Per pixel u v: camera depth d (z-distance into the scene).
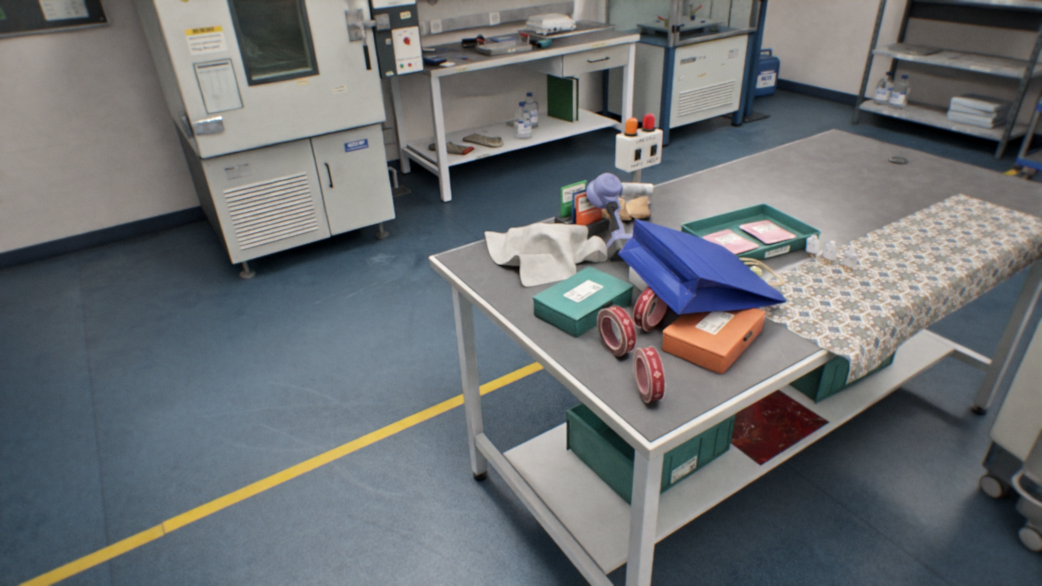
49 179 3.642
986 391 2.333
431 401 2.571
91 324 3.161
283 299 3.290
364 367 2.778
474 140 4.565
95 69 3.544
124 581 1.931
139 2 3.189
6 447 2.445
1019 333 2.195
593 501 1.849
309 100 3.145
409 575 1.909
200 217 4.160
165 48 2.832
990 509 2.024
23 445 2.451
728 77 5.070
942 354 2.354
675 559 1.919
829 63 5.787
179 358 2.889
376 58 3.236
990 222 1.835
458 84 4.744
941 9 4.887
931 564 1.870
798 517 2.028
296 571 1.936
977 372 2.586
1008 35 4.601
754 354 1.363
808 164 2.275
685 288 1.326
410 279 3.411
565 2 4.846
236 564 1.966
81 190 3.747
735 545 1.951
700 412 1.219
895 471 2.170
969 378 2.557
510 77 4.952
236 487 2.228
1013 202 1.943
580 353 1.391
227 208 3.229
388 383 2.678
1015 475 1.843
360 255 3.669
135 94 3.692
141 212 3.966
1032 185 2.043
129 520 2.125
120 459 2.366
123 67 3.608
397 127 4.548
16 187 3.575
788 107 5.774
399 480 2.225
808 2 5.777
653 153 1.940
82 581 1.937
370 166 3.543
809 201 2.009
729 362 1.320
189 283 3.472
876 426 2.352
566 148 5.079
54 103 3.510
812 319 1.461
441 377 2.698
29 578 1.953
